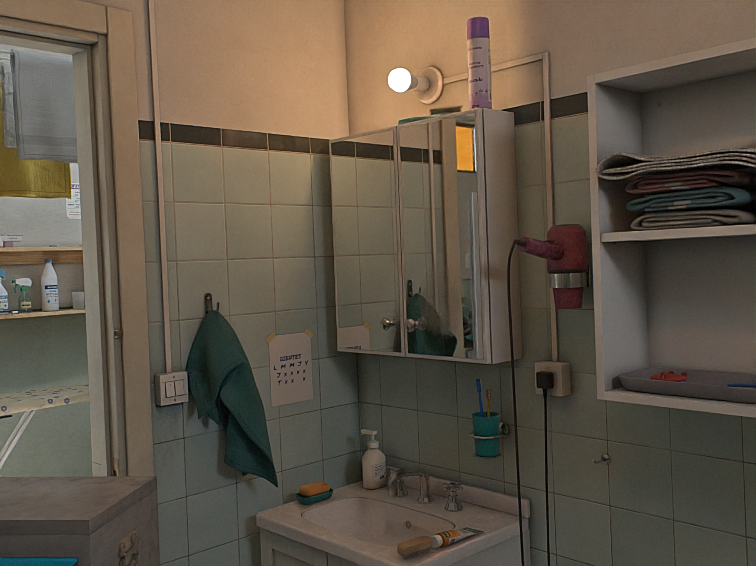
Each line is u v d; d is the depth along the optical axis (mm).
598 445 1858
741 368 1596
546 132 1915
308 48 2340
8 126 3021
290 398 2279
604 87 1624
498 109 2025
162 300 2005
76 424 4440
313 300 2342
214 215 2114
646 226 1554
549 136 1909
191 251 2065
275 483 2081
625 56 1766
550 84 1910
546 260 1939
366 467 2292
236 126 2164
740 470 1624
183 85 2055
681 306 1680
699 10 1644
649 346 1736
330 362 2385
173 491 2024
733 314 1602
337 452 2401
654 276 1720
